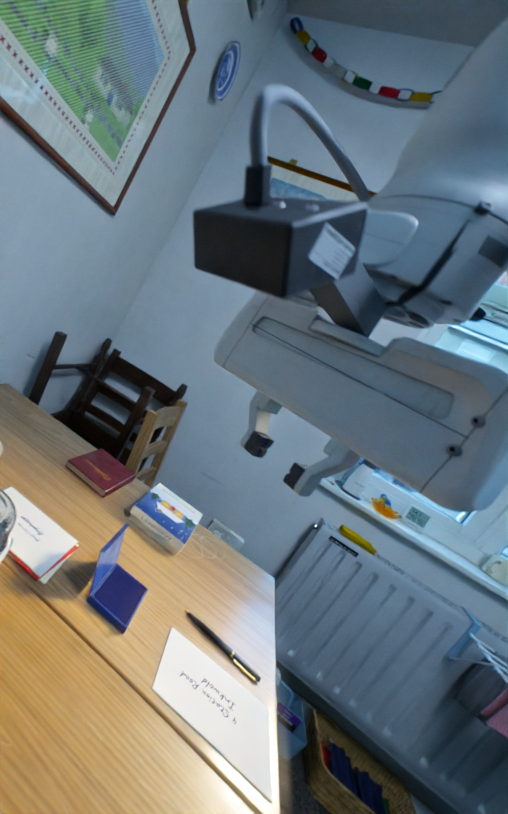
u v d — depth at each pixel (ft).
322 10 4.586
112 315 5.265
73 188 3.244
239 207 0.602
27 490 2.364
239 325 1.056
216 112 4.666
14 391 3.676
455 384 0.646
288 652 4.550
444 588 4.282
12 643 1.456
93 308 4.695
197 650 1.862
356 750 4.529
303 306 0.924
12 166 2.611
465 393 0.635
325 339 0.853
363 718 4.276
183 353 5.355
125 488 3.008
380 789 4.354
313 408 0.827
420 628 4.073
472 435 0.612
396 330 4.416
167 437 4.574
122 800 1.204
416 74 4.347
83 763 1.235
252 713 1.702
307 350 0.887
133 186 4.000
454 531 4.632
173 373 5.411
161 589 2.141
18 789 1.108
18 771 1.141
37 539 1.990
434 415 0.669
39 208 3.035
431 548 4.232
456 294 0.692
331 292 0.702
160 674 1.642
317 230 0.493
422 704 4.080
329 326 0.809
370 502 4.798
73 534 2.200
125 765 1.288
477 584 4.180
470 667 3.957
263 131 0.538
